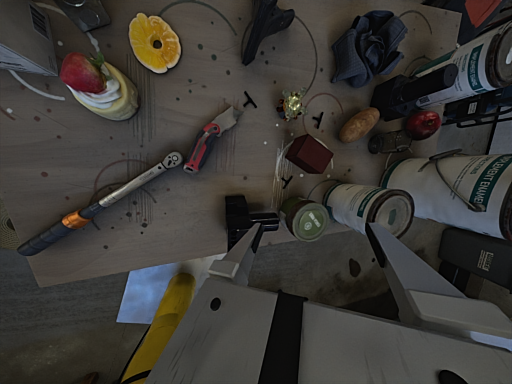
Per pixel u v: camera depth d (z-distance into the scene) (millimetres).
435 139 417
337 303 1526
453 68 252
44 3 206
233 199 298
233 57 269
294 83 302
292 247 1270
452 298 57
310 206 284
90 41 223
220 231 326
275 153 320
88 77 184
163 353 68
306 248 1305
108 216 272
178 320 351
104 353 1073
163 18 237
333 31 300
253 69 280
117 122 249
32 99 221
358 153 368
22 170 233
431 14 342
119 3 223
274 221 285
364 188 296
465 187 261
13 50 173
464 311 53
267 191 333
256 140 306
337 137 347
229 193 314
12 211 240
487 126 1535
